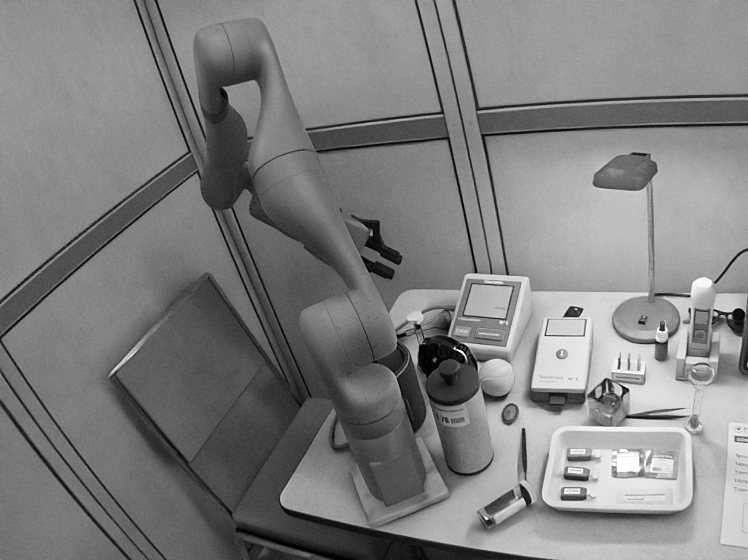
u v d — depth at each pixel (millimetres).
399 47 1076
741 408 784
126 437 1218
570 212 1129
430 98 1113
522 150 1098
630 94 948
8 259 965
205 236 1462
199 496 1420
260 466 1653
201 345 1336
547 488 757
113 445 1183
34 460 997
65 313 1085
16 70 953
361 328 685
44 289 1034
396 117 1163
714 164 946
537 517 756
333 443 977
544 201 1140
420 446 911
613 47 914
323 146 1268
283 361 1753
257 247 1536
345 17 1081
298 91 1219
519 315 1054
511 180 1144
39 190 1024
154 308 1308
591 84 969
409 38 1058
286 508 889
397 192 1268
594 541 694
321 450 980
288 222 725
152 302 1303
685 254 1069
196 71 792
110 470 1170
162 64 1296
